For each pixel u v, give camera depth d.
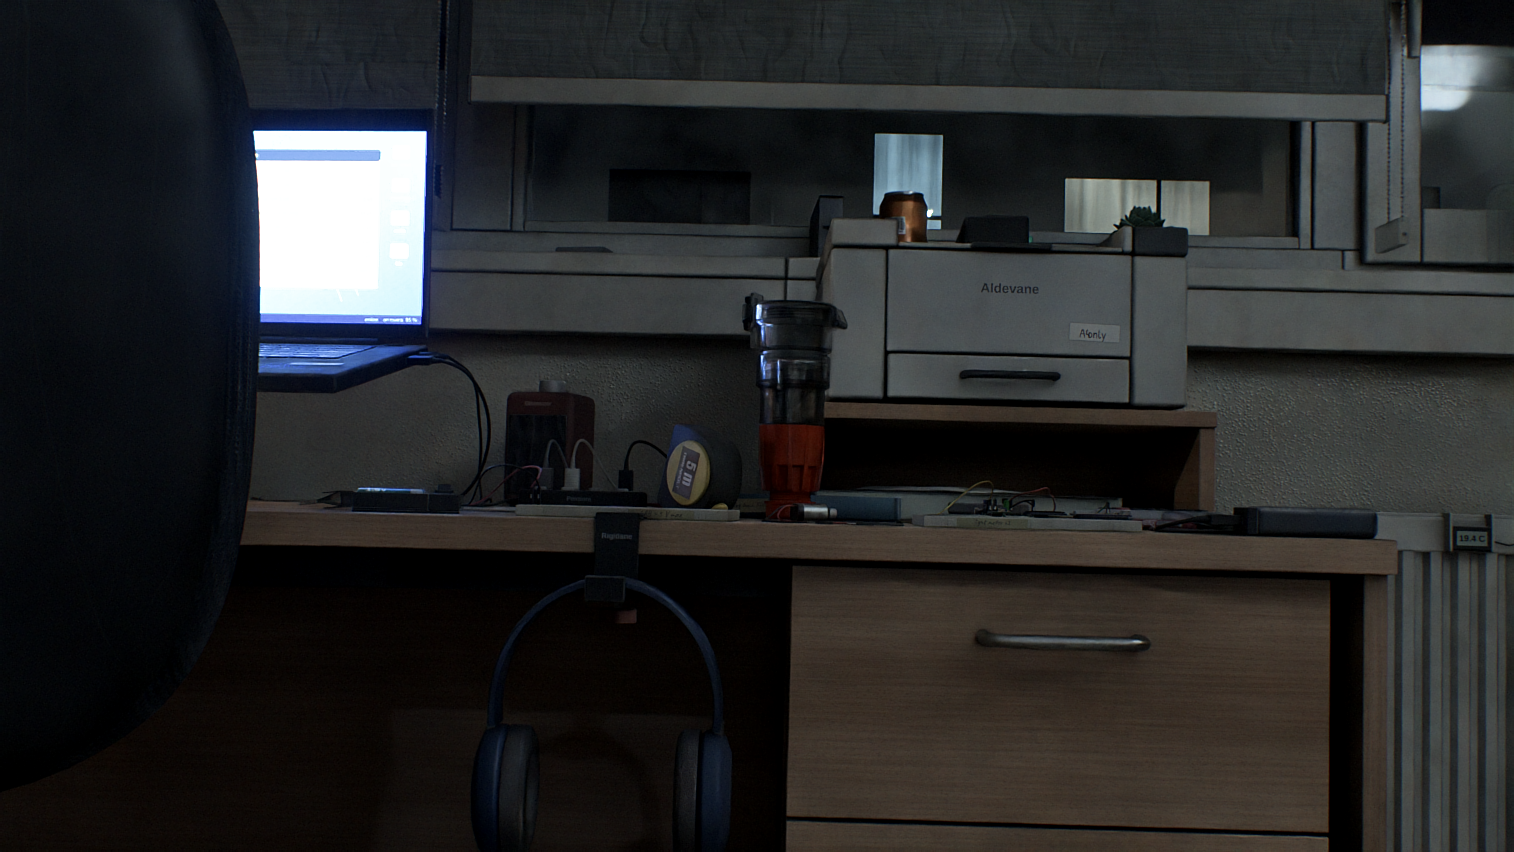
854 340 1.410
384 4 1.839
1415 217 1.971
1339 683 1.078
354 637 1.673
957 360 1.406
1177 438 1.483
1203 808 1.032
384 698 1.669
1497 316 1.783
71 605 0.600
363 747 1.667
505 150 2.018
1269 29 1.817
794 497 1.176
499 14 1.835
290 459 1.851
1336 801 1.078
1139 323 1.413
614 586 0.962
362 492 1.077
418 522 1.032
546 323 1.803
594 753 1.662
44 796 1.670
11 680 0.594
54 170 0.590
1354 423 1.830
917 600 1.043
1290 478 1.828
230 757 1.669
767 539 1.027
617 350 1.850
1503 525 1.716
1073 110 1.811
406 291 1.427
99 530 0.601
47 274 0.589
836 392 1.407
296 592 1.677
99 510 0.600
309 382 1.192
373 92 1.833
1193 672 1.037
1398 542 1.717
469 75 1.826
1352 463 1.827
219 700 1.672
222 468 0.645
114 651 0.609
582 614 1.670
